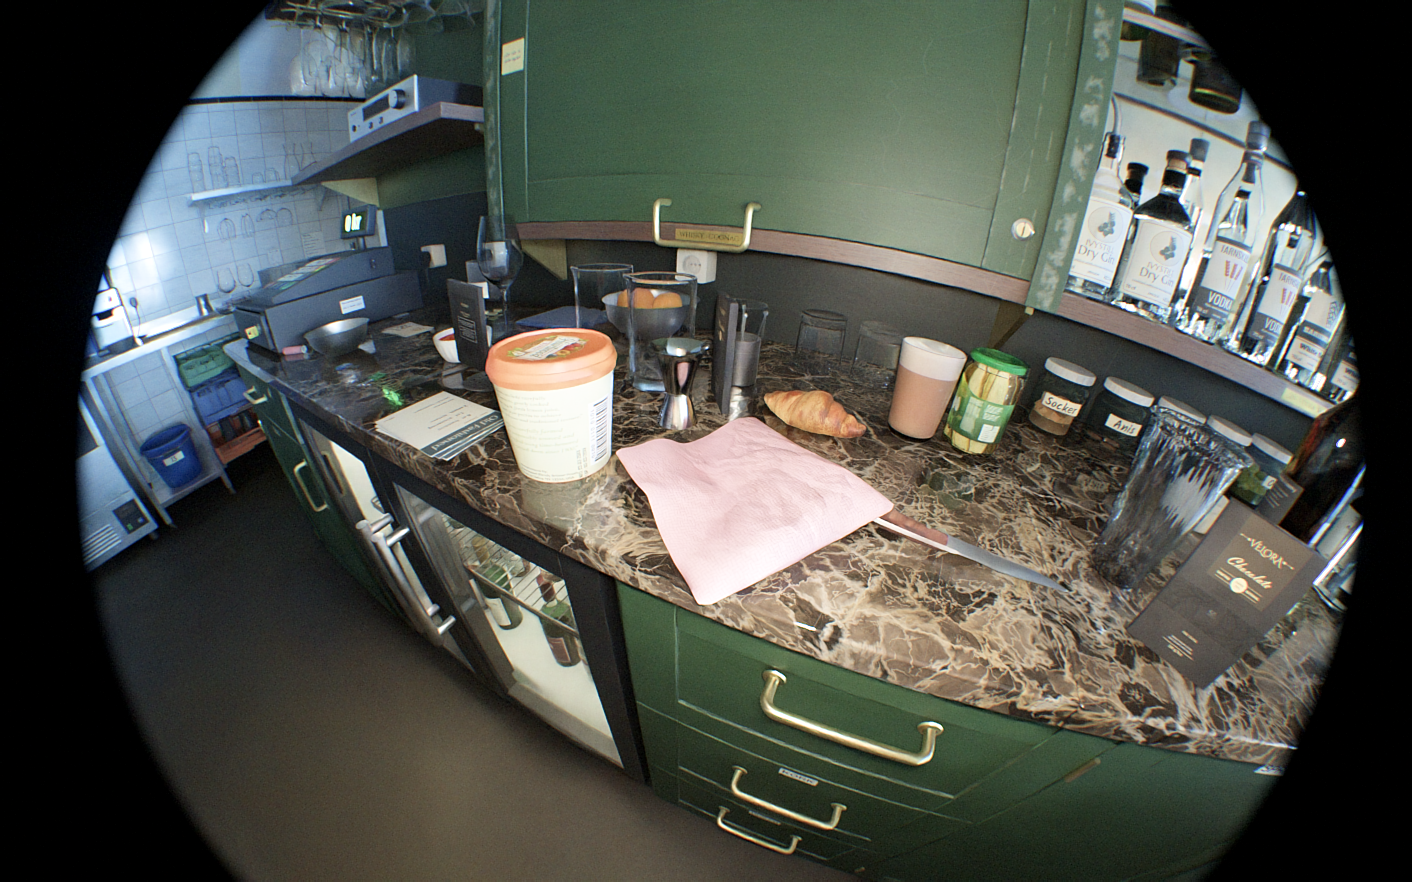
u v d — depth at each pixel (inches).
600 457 14.63
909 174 16.51
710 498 13.36
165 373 50.20
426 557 23.16
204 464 55.24
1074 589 10.88
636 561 11.31
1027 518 14.06
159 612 33.23
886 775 14.00
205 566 42.58
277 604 41.42
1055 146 12.93
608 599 15.60
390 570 21.32
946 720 10.70
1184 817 8.76
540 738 35.81
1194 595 7.48
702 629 12.98
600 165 22.08
